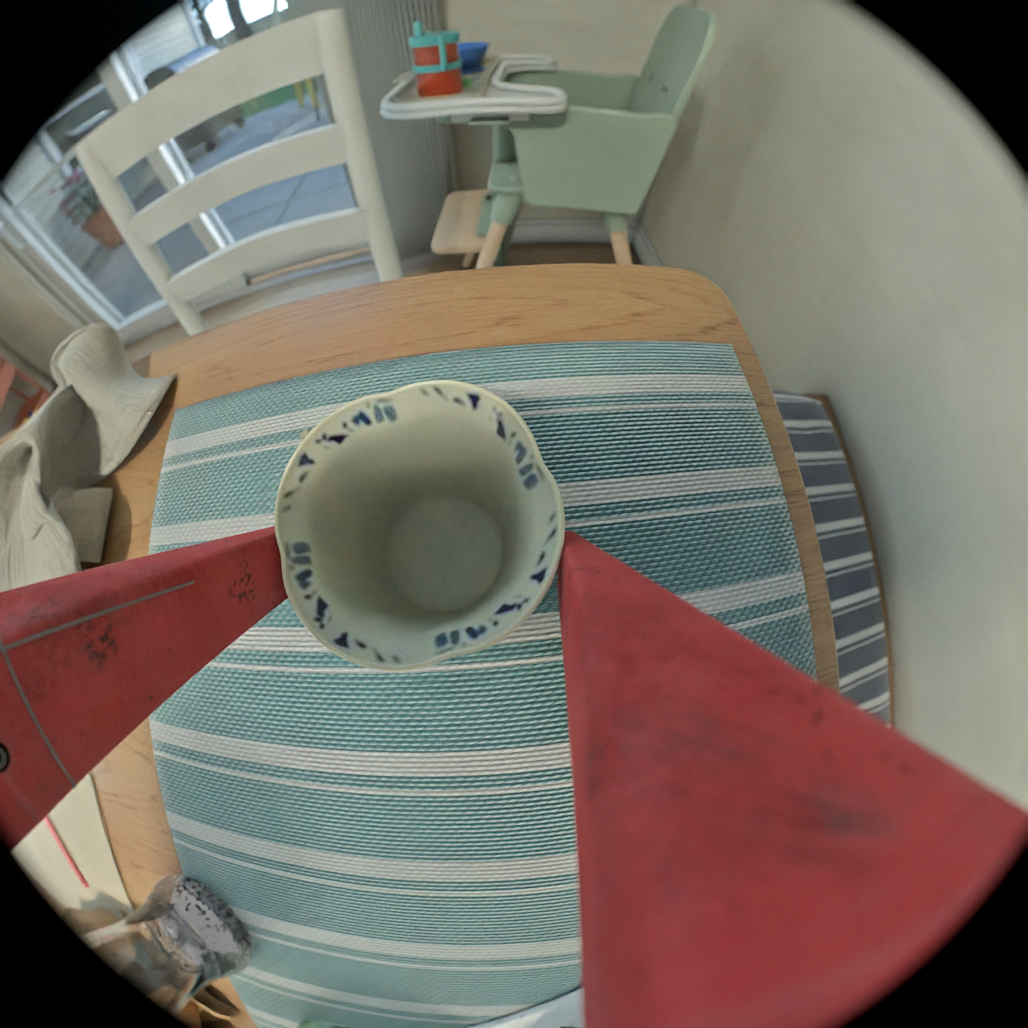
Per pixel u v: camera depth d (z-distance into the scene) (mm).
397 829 121
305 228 369
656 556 153
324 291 1193
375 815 122
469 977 95
